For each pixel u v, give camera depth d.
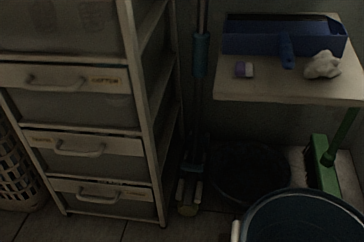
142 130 0.634
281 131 1.059
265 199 0.642
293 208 0.672
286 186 0.848
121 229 0.895
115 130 0.653
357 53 0.836
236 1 0.800
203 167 0.881
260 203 0.637
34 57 0.562
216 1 0.808
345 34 0.604
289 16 0.768
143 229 0.890
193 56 0.702
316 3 0.770
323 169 0.872
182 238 0.863
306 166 1.019
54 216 0.940
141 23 0.629
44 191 0.955
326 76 0.566
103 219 0.922
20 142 0.818
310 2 0.771
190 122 1.102
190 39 0.892
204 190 0.975
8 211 0.963
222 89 0.572
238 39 0.634
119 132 0.655
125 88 0.567
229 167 1.020
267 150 0.970
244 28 0.735
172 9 0.789
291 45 0.569
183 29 0.875
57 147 0.678
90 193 0.821
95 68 0.549
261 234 0.689
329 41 0.605
